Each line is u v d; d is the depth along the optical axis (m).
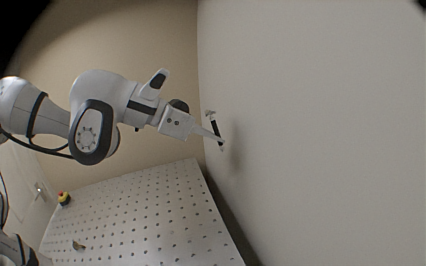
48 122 0.107
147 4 0.274
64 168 0.482
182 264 0.334
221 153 0.583
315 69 0.130
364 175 0.114
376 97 0.078
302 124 0.185
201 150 0.909
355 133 0.115
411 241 0.054
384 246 0.088
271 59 0.190
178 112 0.230
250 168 0.376
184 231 0.429
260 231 0.410
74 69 0.276
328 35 0.089
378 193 0.099
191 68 0.610
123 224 0.421
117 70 0.434
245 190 0.444
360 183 0.121
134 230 0.418
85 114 0.127
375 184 0.102
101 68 0.377
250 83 0.269
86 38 0.215
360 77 0.085
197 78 0.656
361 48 0.065
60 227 0.310
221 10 0.247
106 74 0.139
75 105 0.118
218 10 0.260
